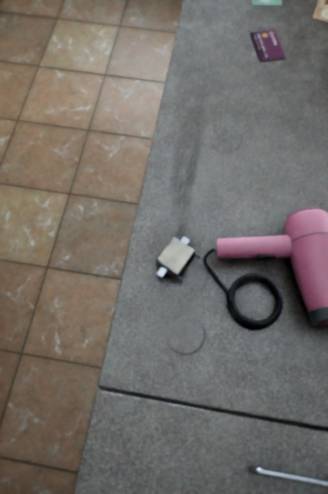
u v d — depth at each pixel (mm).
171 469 613
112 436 630
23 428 1486
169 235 760
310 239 672
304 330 691
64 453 1454
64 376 1554
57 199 1847
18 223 1802
